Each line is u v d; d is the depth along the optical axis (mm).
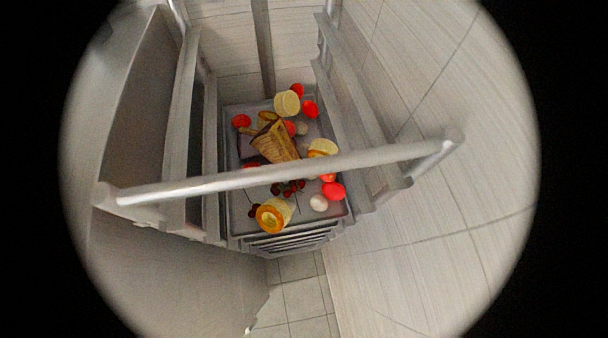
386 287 550
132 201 185
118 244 237
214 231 408
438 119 289
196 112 635
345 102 642
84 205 206
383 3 353
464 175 257
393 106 397
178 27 452
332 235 837
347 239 877
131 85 318
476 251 248
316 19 505
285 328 1461
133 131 312
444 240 309
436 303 337
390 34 357
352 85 394
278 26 555
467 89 230
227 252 703
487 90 204
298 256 1711
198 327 383
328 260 1443
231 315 595
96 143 245
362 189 456
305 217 572
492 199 218
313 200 557
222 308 540
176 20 435
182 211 277
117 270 223
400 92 367
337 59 430
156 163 369
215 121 534
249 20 523
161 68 433
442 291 321
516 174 184
